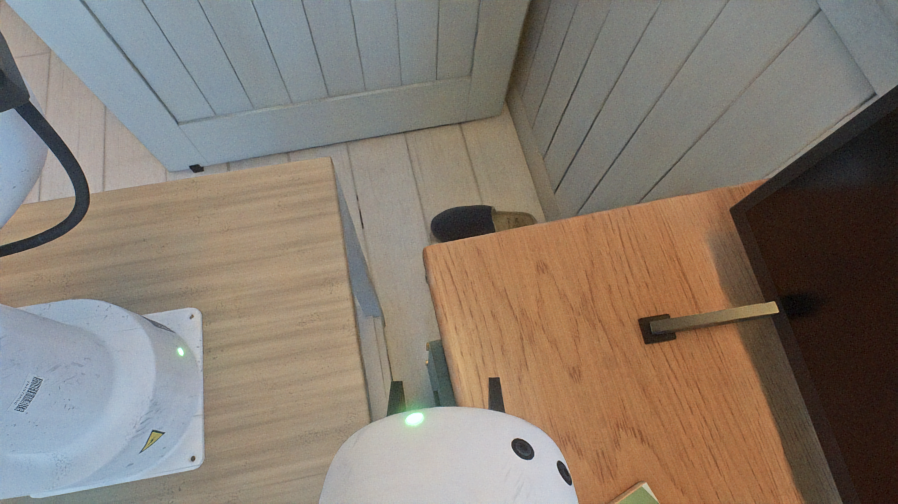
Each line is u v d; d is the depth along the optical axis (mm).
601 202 906
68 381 266
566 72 940
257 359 396
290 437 376
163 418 330
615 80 772
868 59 381
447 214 1152
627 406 347
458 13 957
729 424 346
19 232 425
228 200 445
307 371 394
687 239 396
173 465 361
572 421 342
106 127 1256
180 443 366
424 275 1152
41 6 738
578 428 340
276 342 401
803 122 456
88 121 1260
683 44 598
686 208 406
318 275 423
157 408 320
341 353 401
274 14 862
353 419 383
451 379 355
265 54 941
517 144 1292
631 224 399
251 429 377
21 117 172
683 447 339
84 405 281
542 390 349
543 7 983
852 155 255
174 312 401
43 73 1307
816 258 286
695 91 595
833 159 266
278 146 1210
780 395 355
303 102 1092
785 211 304
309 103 1092
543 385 350
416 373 1071
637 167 760
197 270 420
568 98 955
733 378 358
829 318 282
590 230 395
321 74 1027
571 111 954
